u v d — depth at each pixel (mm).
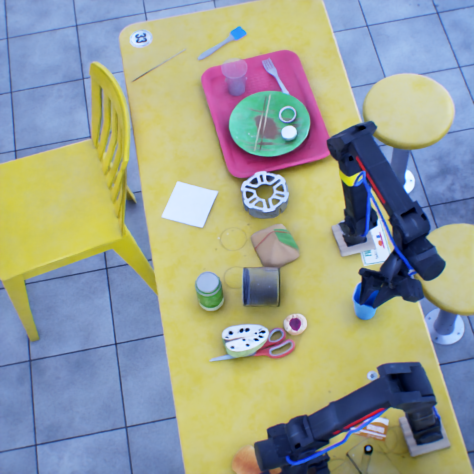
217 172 2456
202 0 3800
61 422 2911
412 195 3248
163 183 2450
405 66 3547
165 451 2840
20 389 2978
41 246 2737
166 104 2586
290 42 2671
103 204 2798
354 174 2067
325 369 2151
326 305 2234
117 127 2670
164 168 2475
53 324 3089
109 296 3128
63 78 3638
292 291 2260
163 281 2300
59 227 2767
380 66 3555
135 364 2994
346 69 3560
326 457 1938
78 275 3178
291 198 2398
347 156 2013
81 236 2745
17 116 3556
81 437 2881
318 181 2419
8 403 2956
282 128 2500
